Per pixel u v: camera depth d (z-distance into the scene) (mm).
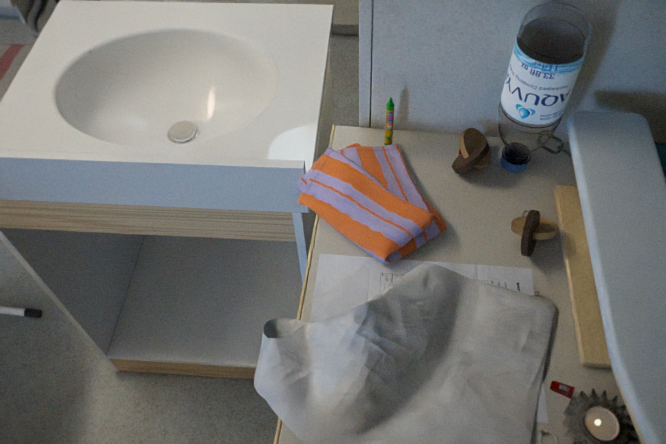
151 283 1742
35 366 1720
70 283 1407
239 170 936
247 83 1298
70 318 1434
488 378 726
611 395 711
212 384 1670
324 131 1367
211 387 1665
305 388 724
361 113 969
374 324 704
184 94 1342
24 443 1592
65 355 1737
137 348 1622
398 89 915
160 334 1644
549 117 794
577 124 813
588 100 884
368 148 936
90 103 1269
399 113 955
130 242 1740
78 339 1766
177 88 1342
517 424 686
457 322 770
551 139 956
